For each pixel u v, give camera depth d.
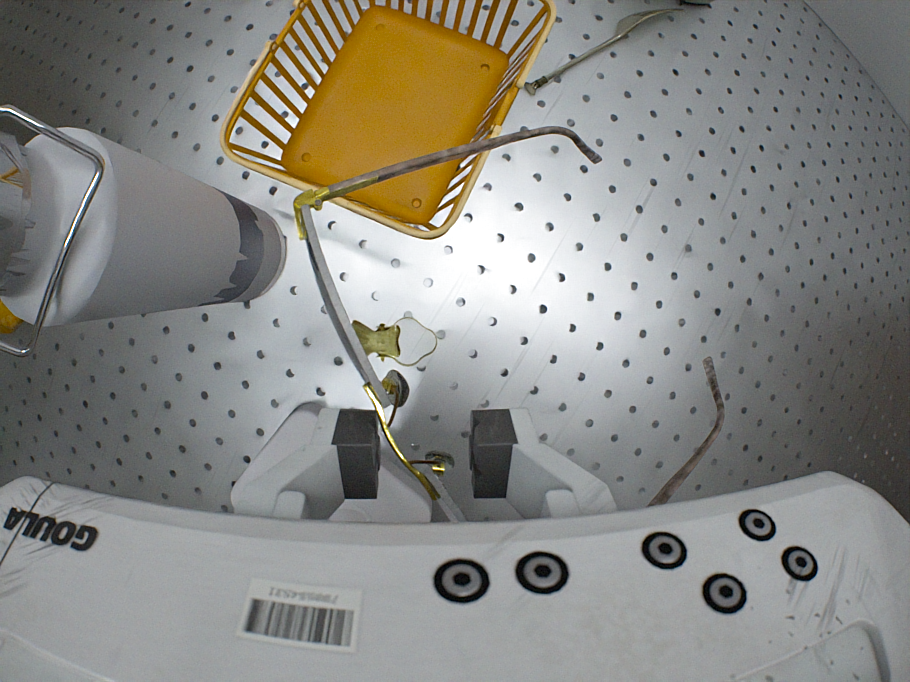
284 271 0.304
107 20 0.263
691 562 0.062
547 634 0.053
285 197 0.299
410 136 0.298
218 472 0.315
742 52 0.309
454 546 0.068
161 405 0.307
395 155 0.298
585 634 0.053
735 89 0.312
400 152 0.298
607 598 0.058
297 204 0.111
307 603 0.056
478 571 0.063
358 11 0.268
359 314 0.311
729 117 0.315
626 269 0.321
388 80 0.292
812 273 0.335
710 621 0.052
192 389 0.308
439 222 0.309
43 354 0.293
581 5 0.297
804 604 0.050
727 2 0.303
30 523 0.056
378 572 0.062
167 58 0.277
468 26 0.272
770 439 0.348
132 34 0.269
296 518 0.080
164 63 0.277
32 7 0.245
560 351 0.324
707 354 0.334
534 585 0.061
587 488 0.090
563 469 0.096
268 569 0.061
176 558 0.059
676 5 0.301
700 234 0.323
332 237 0.304
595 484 0.091
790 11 0.307
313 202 0.112
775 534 0.065
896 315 0.352
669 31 0.303
